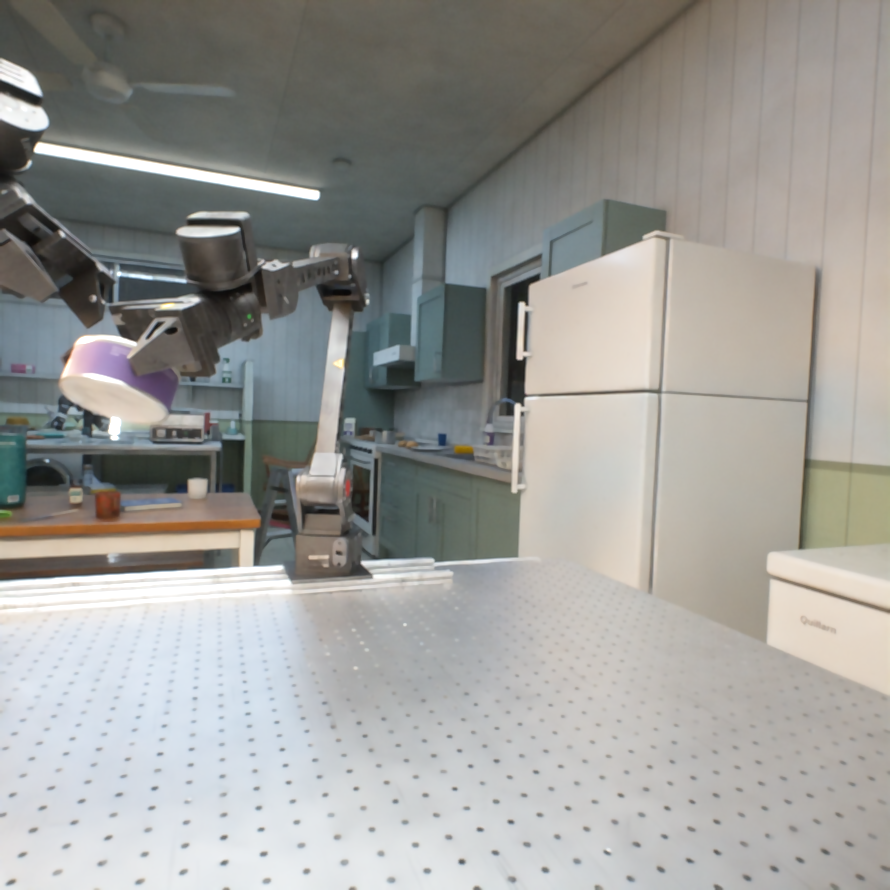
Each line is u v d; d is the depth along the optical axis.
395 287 6.312
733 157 2.259
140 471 5.963
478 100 3.268
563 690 0.667
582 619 0.910
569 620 0.903
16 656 0.706
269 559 4.577
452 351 4.155
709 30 2.379
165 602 0.911
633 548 1.720
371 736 0.558
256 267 0.608
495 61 2.906
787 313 1.872
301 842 0.417
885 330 1.742
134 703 0.604
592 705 0.634
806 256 1.976
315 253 1.019
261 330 0.626
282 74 3.083
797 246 2.007
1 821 0.427
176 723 0.569
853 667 1.234
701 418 1.763
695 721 0.611
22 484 2.304
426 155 3.978
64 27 2.337
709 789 0.495
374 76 3.072
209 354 0.526
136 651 0.733
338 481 0.989
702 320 1.744
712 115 2.357
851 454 1.828
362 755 0.526
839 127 1.880
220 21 2.680
